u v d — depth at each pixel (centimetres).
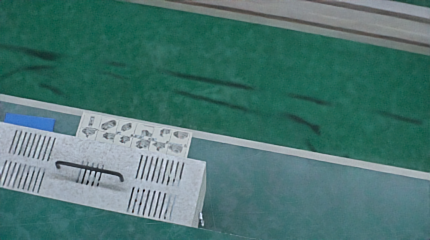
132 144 194.4
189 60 301.1
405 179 191.2
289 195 188.7
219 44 305.0
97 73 297.4
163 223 148.3
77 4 313.3
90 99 291.8
